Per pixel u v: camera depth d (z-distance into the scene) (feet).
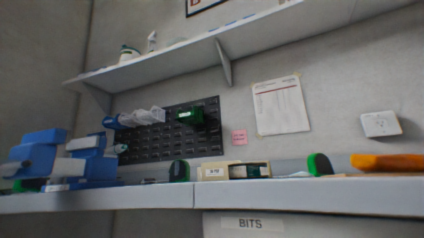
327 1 2.555
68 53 5.216
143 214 3.322
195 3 4.397
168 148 3.663
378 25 2.832
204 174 2.114
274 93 3.133
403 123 2.438
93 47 5.598
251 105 3.244
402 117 2.457
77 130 4.896
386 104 2.548
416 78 2.512
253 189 0.857
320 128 2.751
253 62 3.446
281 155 2.854
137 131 4.113
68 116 4.916
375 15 2.845
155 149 3.778
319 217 0.799
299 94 2.976
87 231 3.105
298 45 3.203
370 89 2.655
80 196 1.262
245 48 3.302
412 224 0.703
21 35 4.398
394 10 2.810
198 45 3.170
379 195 0.698
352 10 2.724
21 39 4.382
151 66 3.676
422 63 2.532
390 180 0.697
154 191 1.056
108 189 1.188
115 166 1.690
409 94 2.493
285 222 0.838
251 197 0.852
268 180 0.845
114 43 5.263
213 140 3.322
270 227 0.854
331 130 2.694
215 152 3.259
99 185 1.431
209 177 2.090
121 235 3.384
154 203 1.036
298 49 3.184
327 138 2.687
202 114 3.466
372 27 2.854
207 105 3.572
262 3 3.703
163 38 4.559
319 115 2.800
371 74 2.698
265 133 3.019
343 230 0.762
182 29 4.385
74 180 1.508
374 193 0.703
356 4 2.640
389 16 2.812
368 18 2.907
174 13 4.627
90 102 4.999
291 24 2.866
